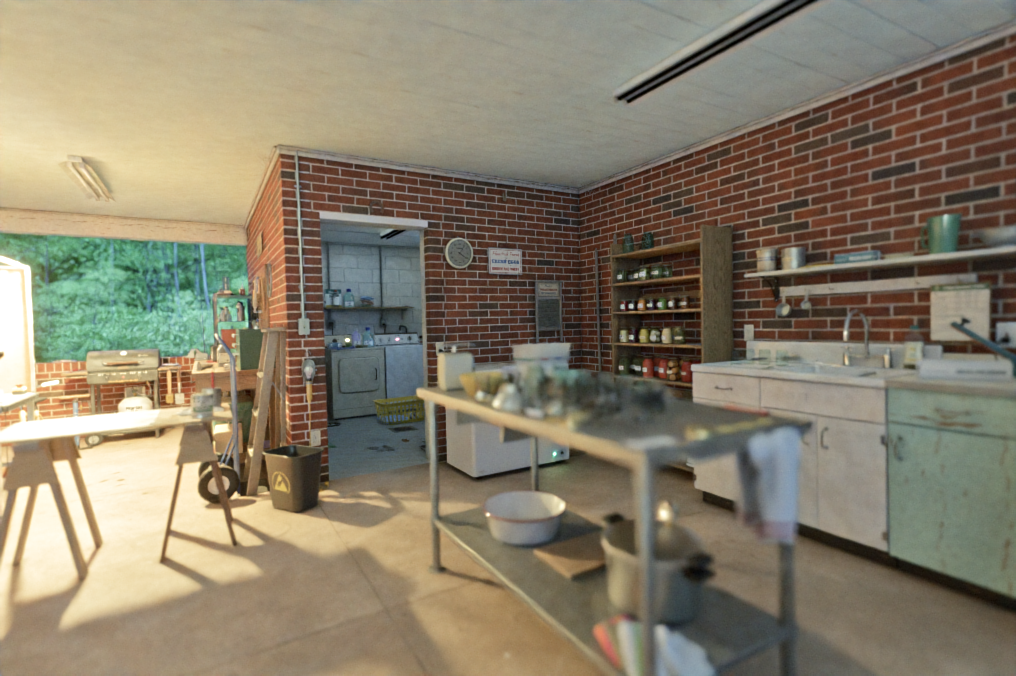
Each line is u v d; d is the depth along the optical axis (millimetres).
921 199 2743
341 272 7258
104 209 5652
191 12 2170
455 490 3694
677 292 4101
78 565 2540
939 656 1851
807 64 2742
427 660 1859
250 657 1912
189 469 4453
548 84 2865
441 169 4350
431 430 2490
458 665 1828
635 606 1645
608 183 4782
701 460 1236
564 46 2477
